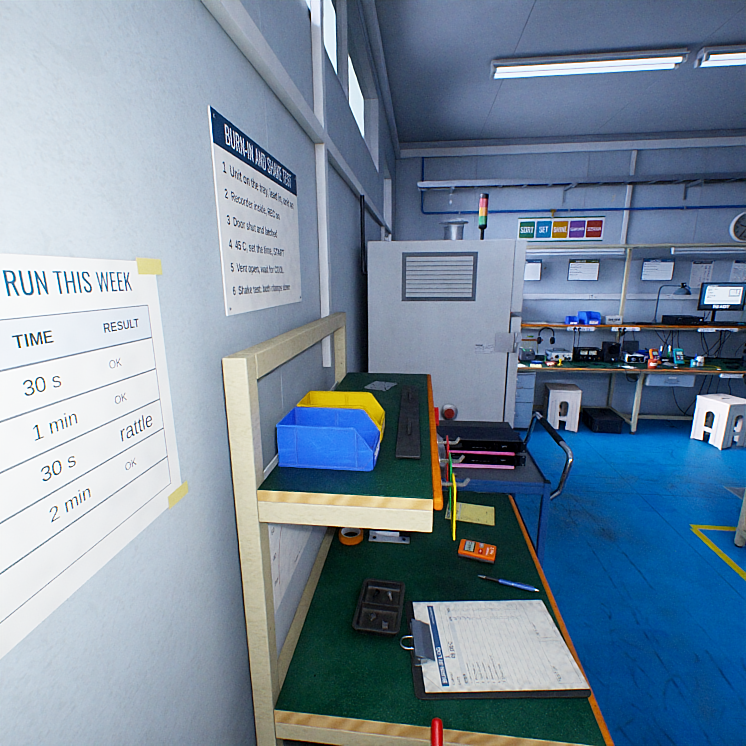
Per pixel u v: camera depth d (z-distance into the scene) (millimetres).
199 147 575
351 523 615
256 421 616
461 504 1357
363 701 728
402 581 1015
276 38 861
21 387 323
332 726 710
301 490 615
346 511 611
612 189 4352
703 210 4303
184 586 561
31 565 334
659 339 4641
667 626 1909
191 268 562
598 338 4711
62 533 363
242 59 704
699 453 3769
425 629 863
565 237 4505
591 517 2776
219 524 657
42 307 339
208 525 622
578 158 4321
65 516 365
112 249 418
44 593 346
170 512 525
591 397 4872
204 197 591
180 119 529
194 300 571
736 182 4214
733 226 4267
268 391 858
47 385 345
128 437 443
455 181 4283
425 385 1209
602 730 681
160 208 493
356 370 2045
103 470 409
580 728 683
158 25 482
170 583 529
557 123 3932
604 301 4613
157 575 502
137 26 447
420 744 697
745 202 4245
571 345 4762
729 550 2436
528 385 4189
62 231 359
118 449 428
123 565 443
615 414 4374
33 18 329
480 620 893
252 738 811
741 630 1886
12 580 319
